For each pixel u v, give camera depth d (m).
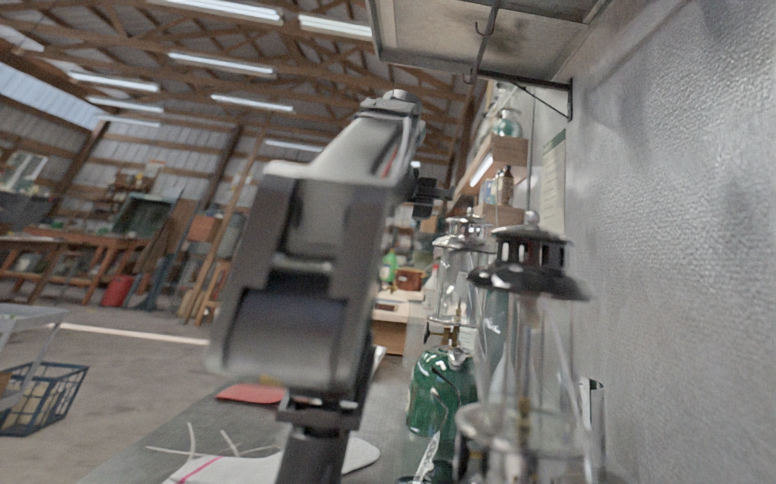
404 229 9.487
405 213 9.709
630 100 0.903
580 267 1.009
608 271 0.861
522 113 2.084
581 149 1.150
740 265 0.516
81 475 2.150
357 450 0.603
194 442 0.581
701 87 0.661
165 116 9.871
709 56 0.655
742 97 0.566
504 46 1.486
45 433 2.507
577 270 1.025
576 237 1.070
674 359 0.607
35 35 7.231
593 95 1.133
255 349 0.233
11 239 4.231
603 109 1.045
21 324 2.321
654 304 0.681
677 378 0.594
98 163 9.104
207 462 0.517
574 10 1.289
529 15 1.228
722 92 0.609
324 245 0.278
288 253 0.274
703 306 0.568
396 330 1.377
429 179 0.626
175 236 6.862
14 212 7.315
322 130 10.342
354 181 0.271
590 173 1.054
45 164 8.269
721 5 0.648
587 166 1.083
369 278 0.253
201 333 5.425
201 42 8.574
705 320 0.559
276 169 0.274
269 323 0.238
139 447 0.550
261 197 0.260
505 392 0.352
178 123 9.808
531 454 0.328
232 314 0.238
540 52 1.496
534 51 1.495
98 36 6.312
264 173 0.269
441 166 10.406
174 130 9.749
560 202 1.242
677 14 0.774
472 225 0.985
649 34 0.871
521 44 1.459
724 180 0.571
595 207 0.985
